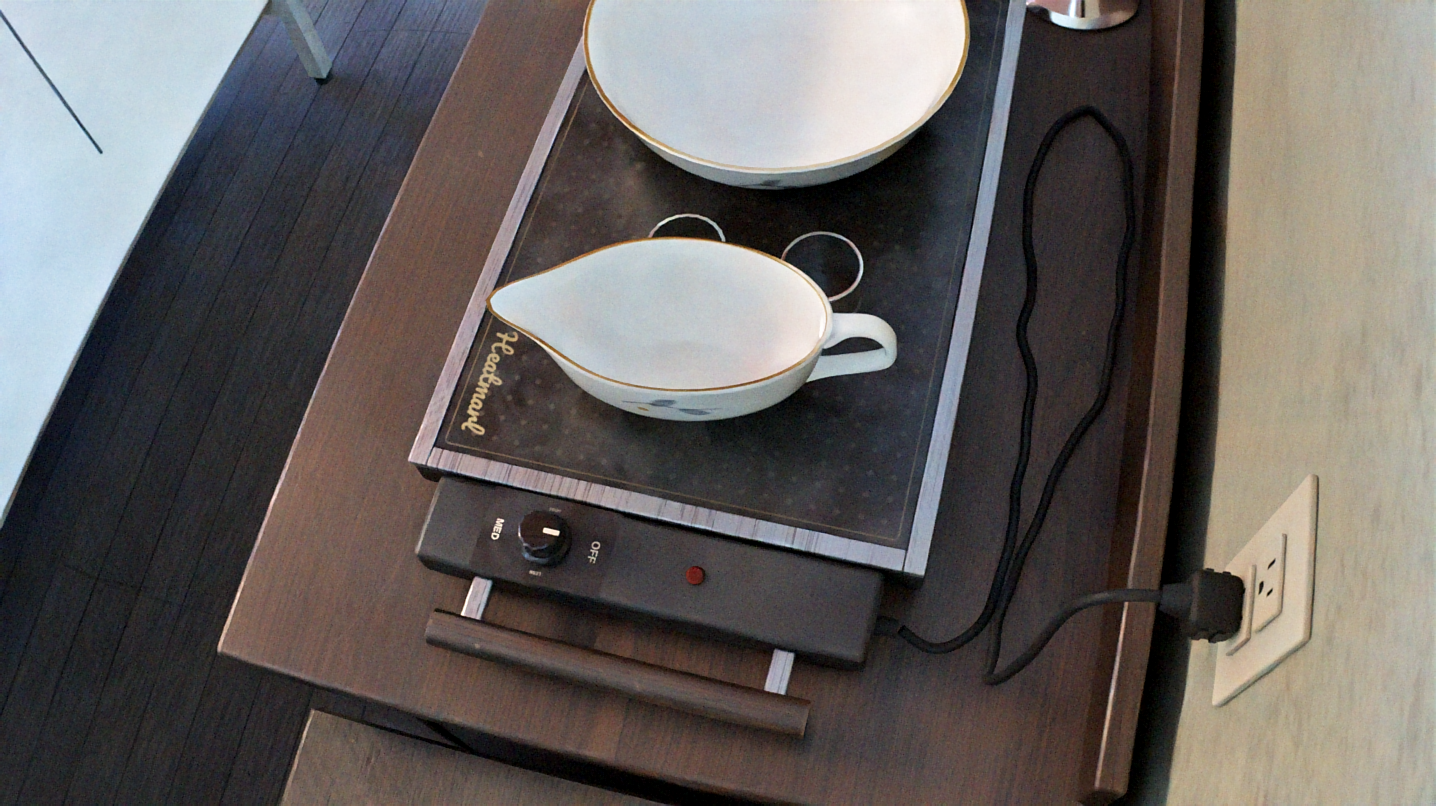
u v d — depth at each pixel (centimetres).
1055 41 84.6
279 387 183.0
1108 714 58.6
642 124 73.9
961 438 71.4
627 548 65.8
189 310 190.9
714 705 61.9
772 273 64.7
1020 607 66.6
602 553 65.7
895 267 72.2
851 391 68.8
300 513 72.2
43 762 158.2
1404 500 35.7
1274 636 45.3
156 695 162.1
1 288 168.1
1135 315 73.8
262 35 218.0
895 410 68.1
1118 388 72.1
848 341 70.2
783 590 64.2
